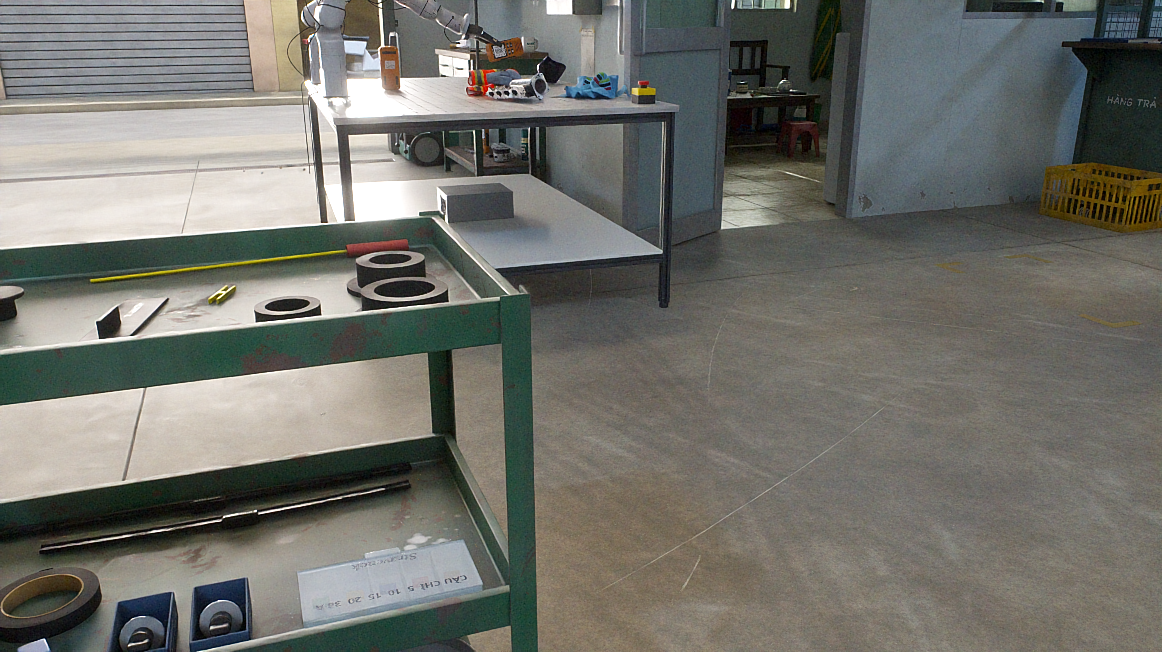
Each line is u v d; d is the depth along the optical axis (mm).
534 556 958
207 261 1142
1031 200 5467
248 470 1241
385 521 1173
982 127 5179
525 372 890
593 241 3567
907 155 5058
